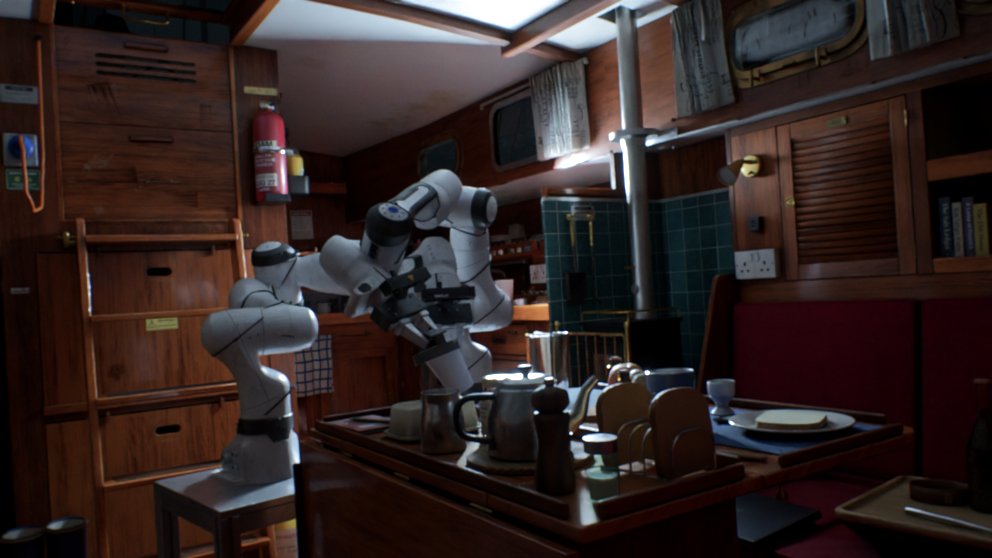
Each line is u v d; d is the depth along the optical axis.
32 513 2.321
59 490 2.365
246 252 2.716
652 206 2.758
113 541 2.442
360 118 3.767
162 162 2.581
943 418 1.796
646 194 2.456
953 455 1.769
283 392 1.697
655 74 2.492
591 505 0.863
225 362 1.668
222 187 2.688
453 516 0.969
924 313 1.855
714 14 2.217
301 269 1.998
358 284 1.535
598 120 2.740
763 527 1.578
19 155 2.277
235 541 1.461
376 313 1.499
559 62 2.905
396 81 3.185
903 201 1.942
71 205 2.425
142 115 2.552
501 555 0.876
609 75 2.679
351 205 4.556
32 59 2.369
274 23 2.541
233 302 1.813
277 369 2.759
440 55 2.870
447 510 0.981
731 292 2.370
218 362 2.646
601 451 0.856
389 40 2.720
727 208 2.525
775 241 2.273
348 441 1.337
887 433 1.115
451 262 1.841
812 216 2.170
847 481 1.965
